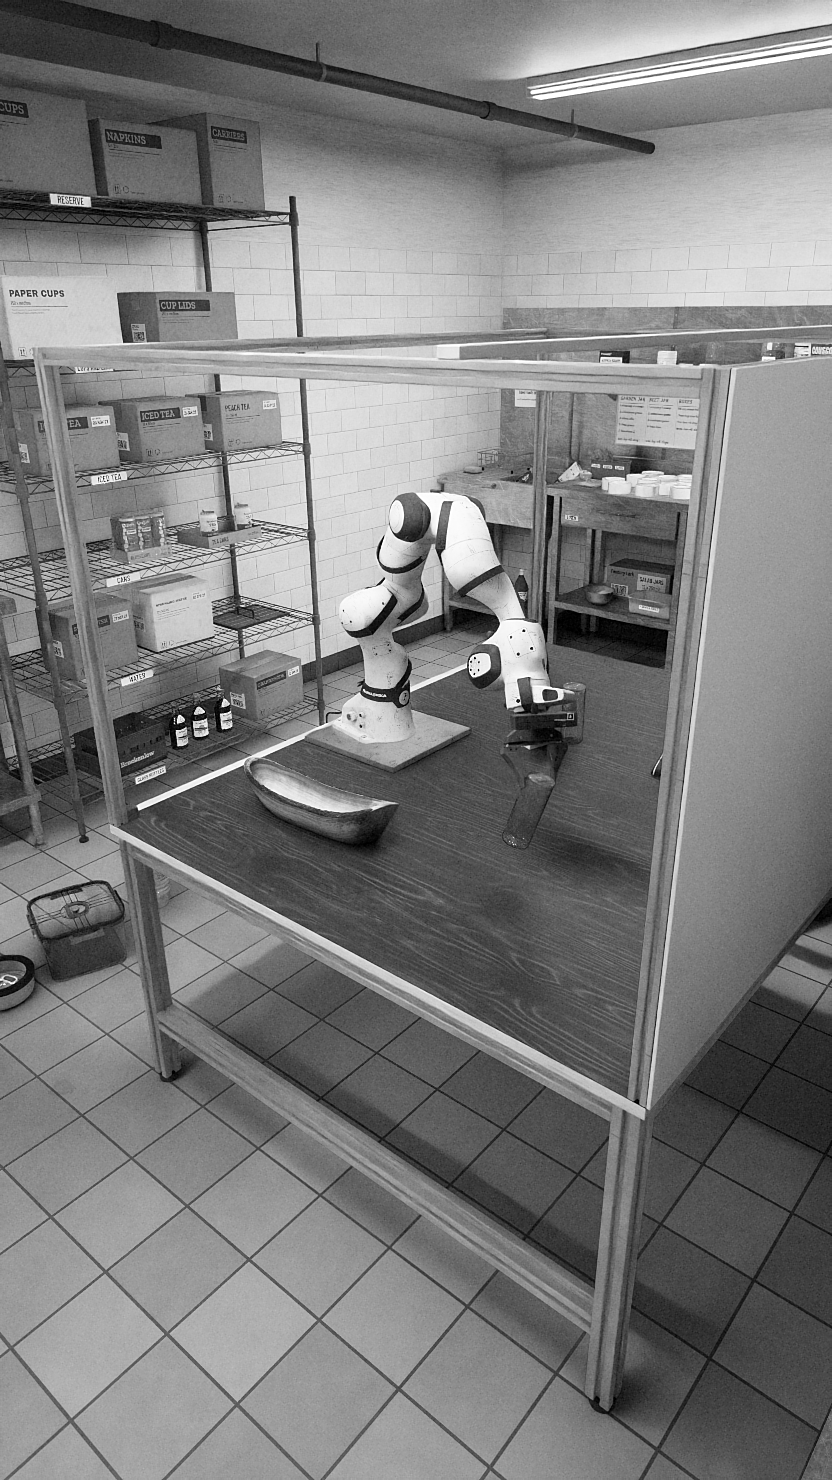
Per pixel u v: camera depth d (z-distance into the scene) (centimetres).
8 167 276.7
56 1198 207.7
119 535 343.4
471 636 560.8
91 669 194.0
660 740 248.6
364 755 237.8
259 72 338.0
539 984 159.4
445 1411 166.9
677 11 272.4
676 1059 137.5
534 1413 166.5
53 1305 185.3
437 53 315.0
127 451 336.3
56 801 376.1
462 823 209.4
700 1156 216.5
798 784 149.1
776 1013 260.0
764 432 103.6
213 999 267.2
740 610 111.7
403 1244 196.8
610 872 190.8
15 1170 214.5
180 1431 164.3
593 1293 162.7
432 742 244.6
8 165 276.5
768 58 299.7
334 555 485.7
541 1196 207.1
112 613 341.7
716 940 137.4
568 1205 205.0
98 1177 212.6
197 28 284.7
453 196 484.7
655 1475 157.5
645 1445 161.7
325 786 211.2
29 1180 212.0
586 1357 175.3
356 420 473.2
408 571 224.0
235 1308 184.5
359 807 207.3
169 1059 236.0
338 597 495.8
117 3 260.9
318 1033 254.3
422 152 461.0
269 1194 208.2
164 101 356.3
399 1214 203.3
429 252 481.9
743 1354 175.6
